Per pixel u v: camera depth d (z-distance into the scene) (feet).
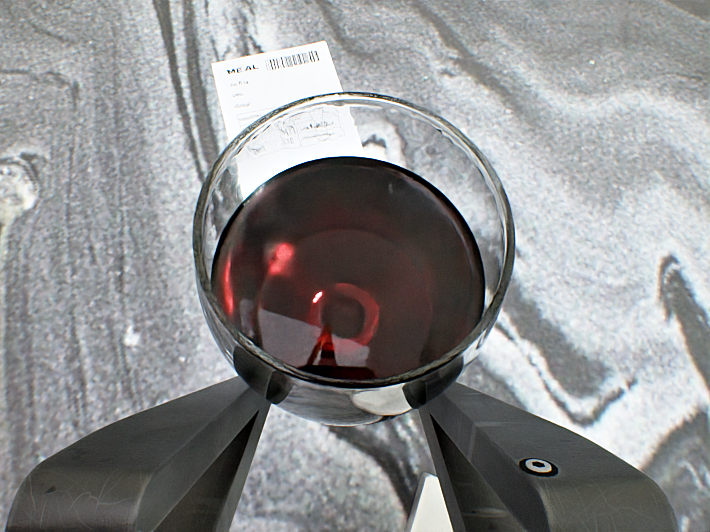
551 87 0.950
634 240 0.833
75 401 0.706
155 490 0.224
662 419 0.724
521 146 0.897
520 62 0.971
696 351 0.764
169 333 0.747
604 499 0.213
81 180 0.840
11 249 0.789
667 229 0.843
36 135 0.871
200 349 0.740
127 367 0.726
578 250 0.822
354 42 0.976
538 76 0.959
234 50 0.958
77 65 0.932
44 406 0.702
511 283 0.796
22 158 0.852
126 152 0.864
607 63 0.977
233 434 0.340
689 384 0.745
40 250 0.790
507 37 0.994
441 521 0.623
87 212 0.818
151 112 0.897
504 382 0.736
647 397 0.735
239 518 0.658
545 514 0.210
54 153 0.858
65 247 0.794
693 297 0.798
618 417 0.723
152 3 0.997
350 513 0.664
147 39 0.961
